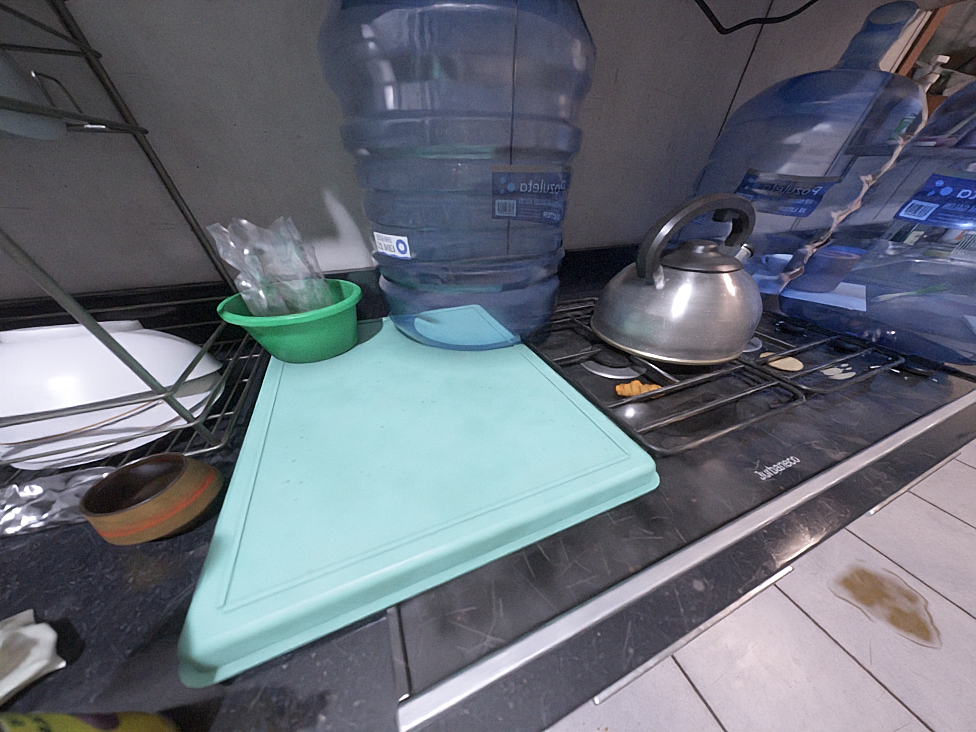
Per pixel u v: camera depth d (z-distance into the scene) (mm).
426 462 258
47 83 315
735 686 681
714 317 359
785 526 253
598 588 210
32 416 251
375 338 451
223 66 350
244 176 414
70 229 384
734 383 417
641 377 429
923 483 1133
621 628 196
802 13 558
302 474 247
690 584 217
